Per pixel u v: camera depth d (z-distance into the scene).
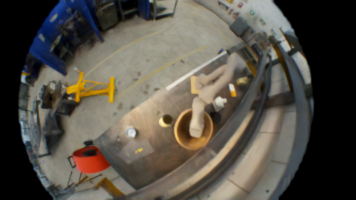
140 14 1.843
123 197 0.210
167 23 1.954
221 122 0.734
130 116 0.651
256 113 0.345
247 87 0.860
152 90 1.601
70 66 1.426
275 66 0.599
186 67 1.759
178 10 2.198
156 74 1.656
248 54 0.986
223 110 0.755
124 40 1.706
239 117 0.291
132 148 0.600
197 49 1.890
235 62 0.269
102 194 0.697
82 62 1.495
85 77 1.463
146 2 1.248
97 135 1.343
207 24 2.217
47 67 1.189
